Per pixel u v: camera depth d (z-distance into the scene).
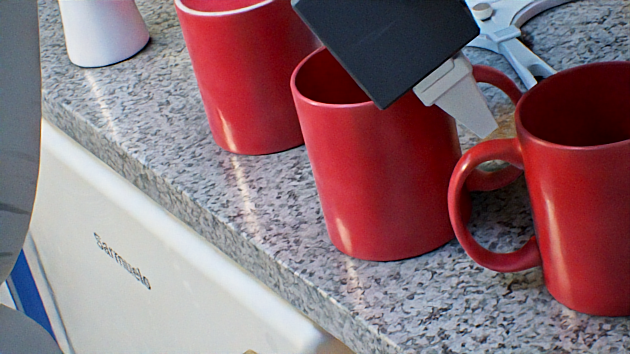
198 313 1.074
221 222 0.953
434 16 0.723
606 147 0.744
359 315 0.842
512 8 1.075
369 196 0.856
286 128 0.995
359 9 0.721
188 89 1.101
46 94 1.146
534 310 0.814
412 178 0.852
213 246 1.031
